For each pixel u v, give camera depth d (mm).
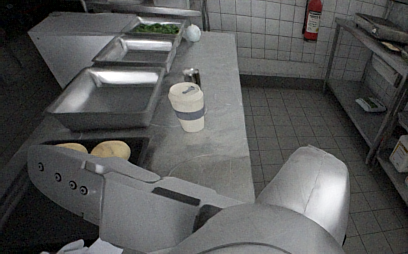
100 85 721
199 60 994
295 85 2888
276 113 2446
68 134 562
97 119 564
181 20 1169
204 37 1209
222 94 827
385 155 1962
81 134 570
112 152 501
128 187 73
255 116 2336
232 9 2079
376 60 1799
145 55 938
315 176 92
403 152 1736
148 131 625
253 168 1842
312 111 2616
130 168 84
